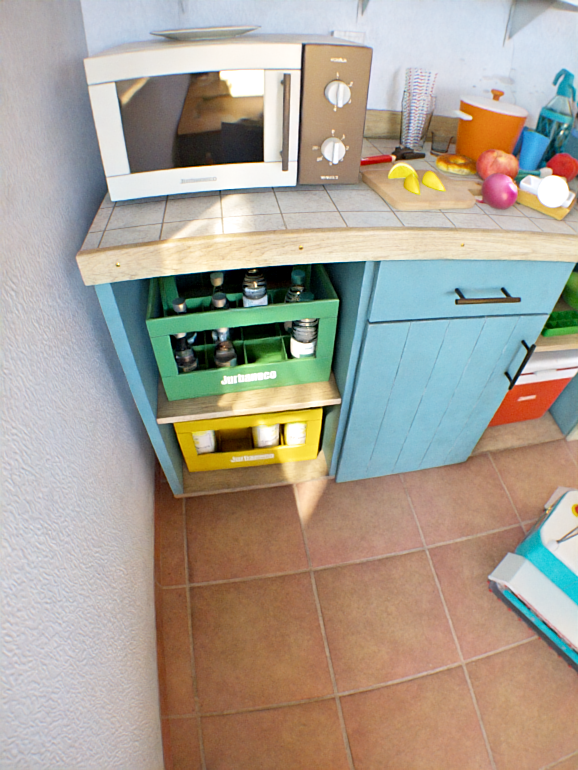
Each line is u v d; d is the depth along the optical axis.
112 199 0.675
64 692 0.453
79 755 0.432
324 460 1.322
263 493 1.332
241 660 0.996
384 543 1.231
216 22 0.764
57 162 0.635
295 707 0.921
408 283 0.751
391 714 0.910
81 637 0.552
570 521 1.020
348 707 0.923
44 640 0.444
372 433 1.110
